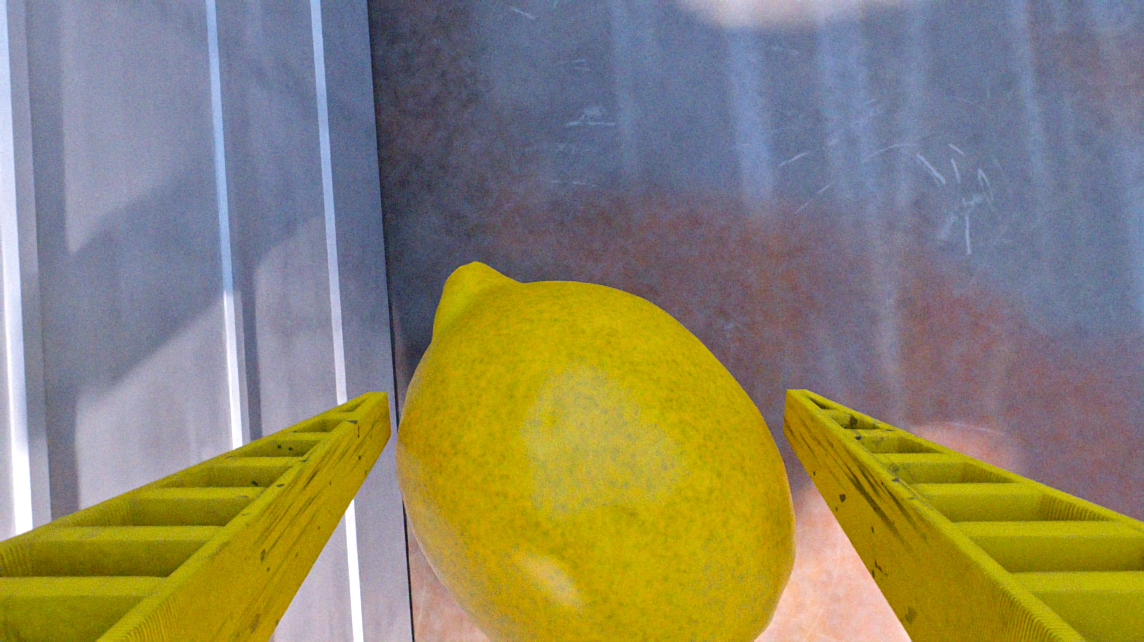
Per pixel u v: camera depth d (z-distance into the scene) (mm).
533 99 237
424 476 110
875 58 229
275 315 161
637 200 233
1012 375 222
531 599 98
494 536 100
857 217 227
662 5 235
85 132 108
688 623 99
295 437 99
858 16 229
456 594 111
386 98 242
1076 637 52
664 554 97
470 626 233
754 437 115
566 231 235
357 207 213
